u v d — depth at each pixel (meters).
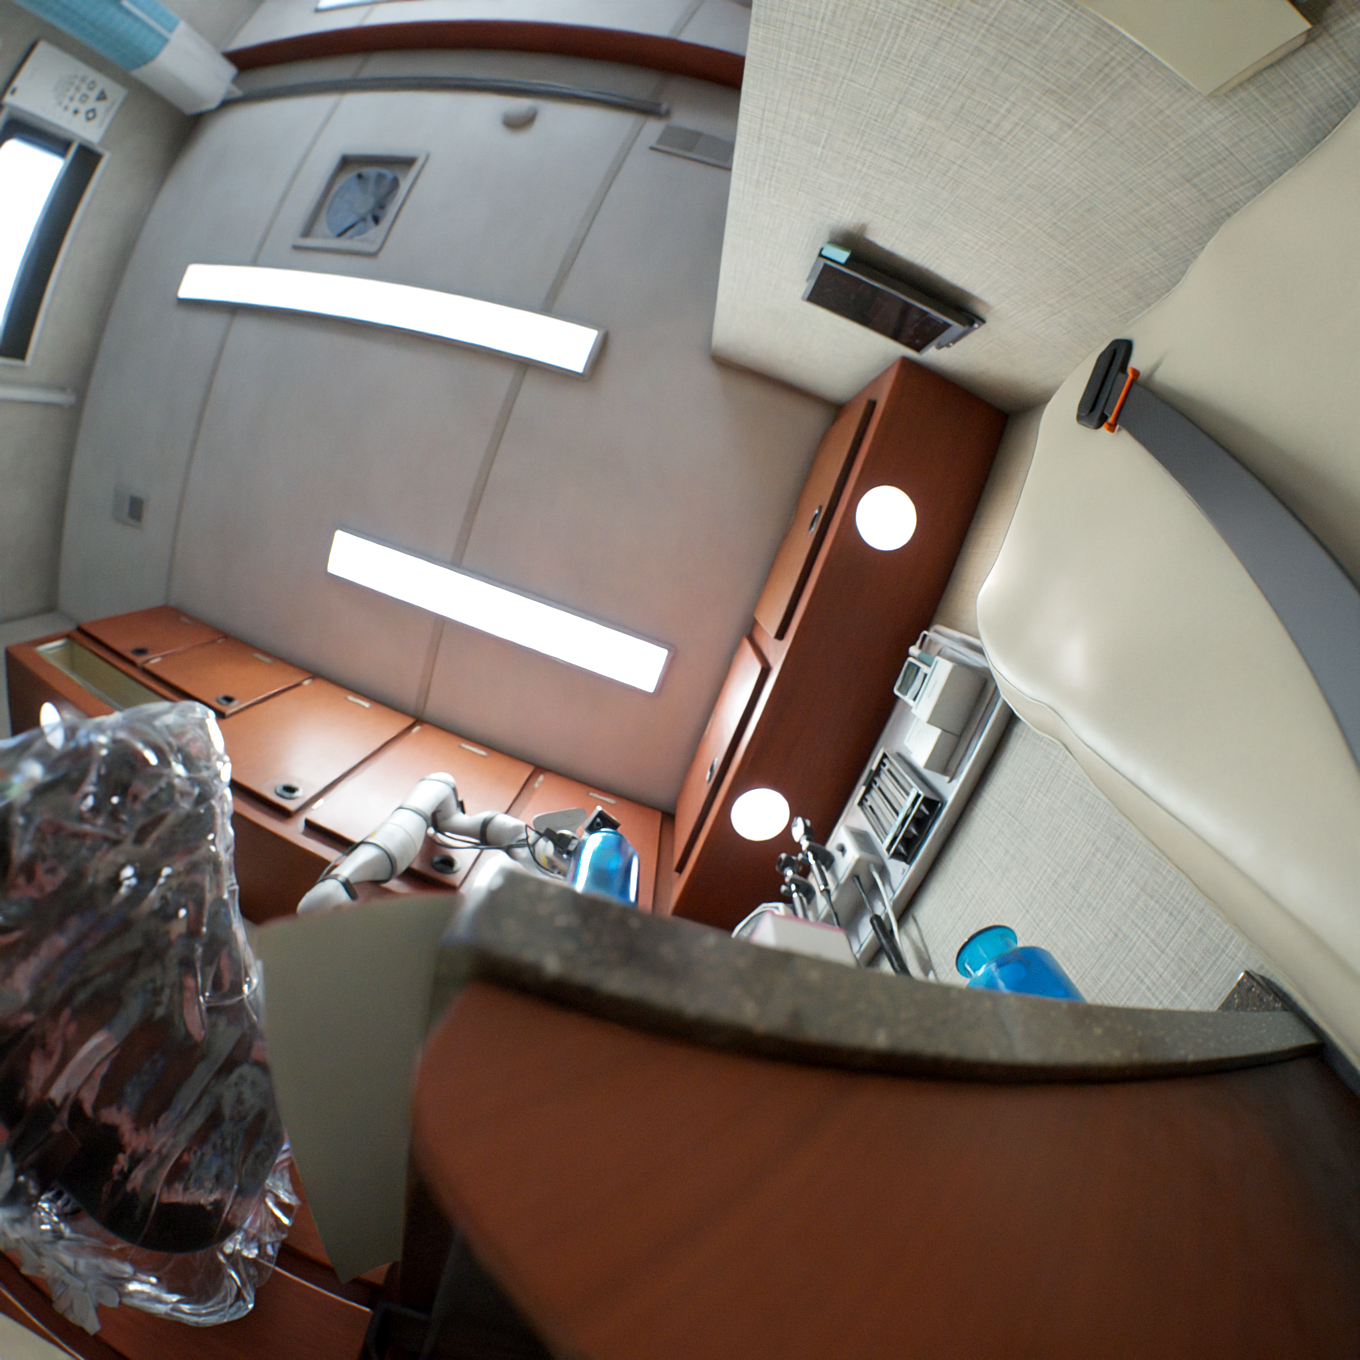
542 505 1.512
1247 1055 0.156
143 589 1.550
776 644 1.199
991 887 0.635
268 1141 0.274
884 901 0.840
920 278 0.658
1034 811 0.612
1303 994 0.111
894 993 0.161
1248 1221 0.070
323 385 1.399
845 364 1.106
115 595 1.552
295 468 1.464
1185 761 0.222
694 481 1.497
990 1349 0.052
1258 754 0.175
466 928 0.129
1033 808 0.615
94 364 1.291
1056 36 0.182
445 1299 0.091
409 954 0.162
